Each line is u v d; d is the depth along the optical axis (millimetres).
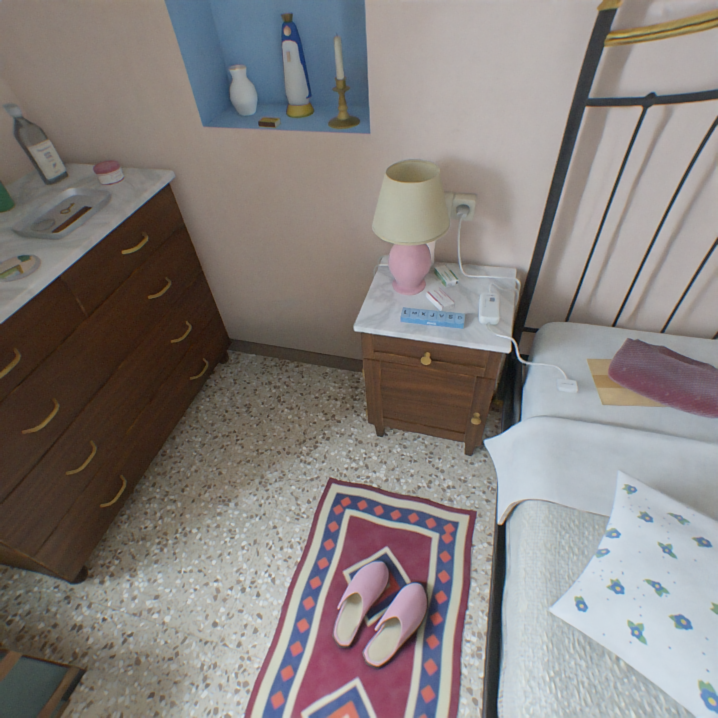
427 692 1246
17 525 1209
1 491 1151
